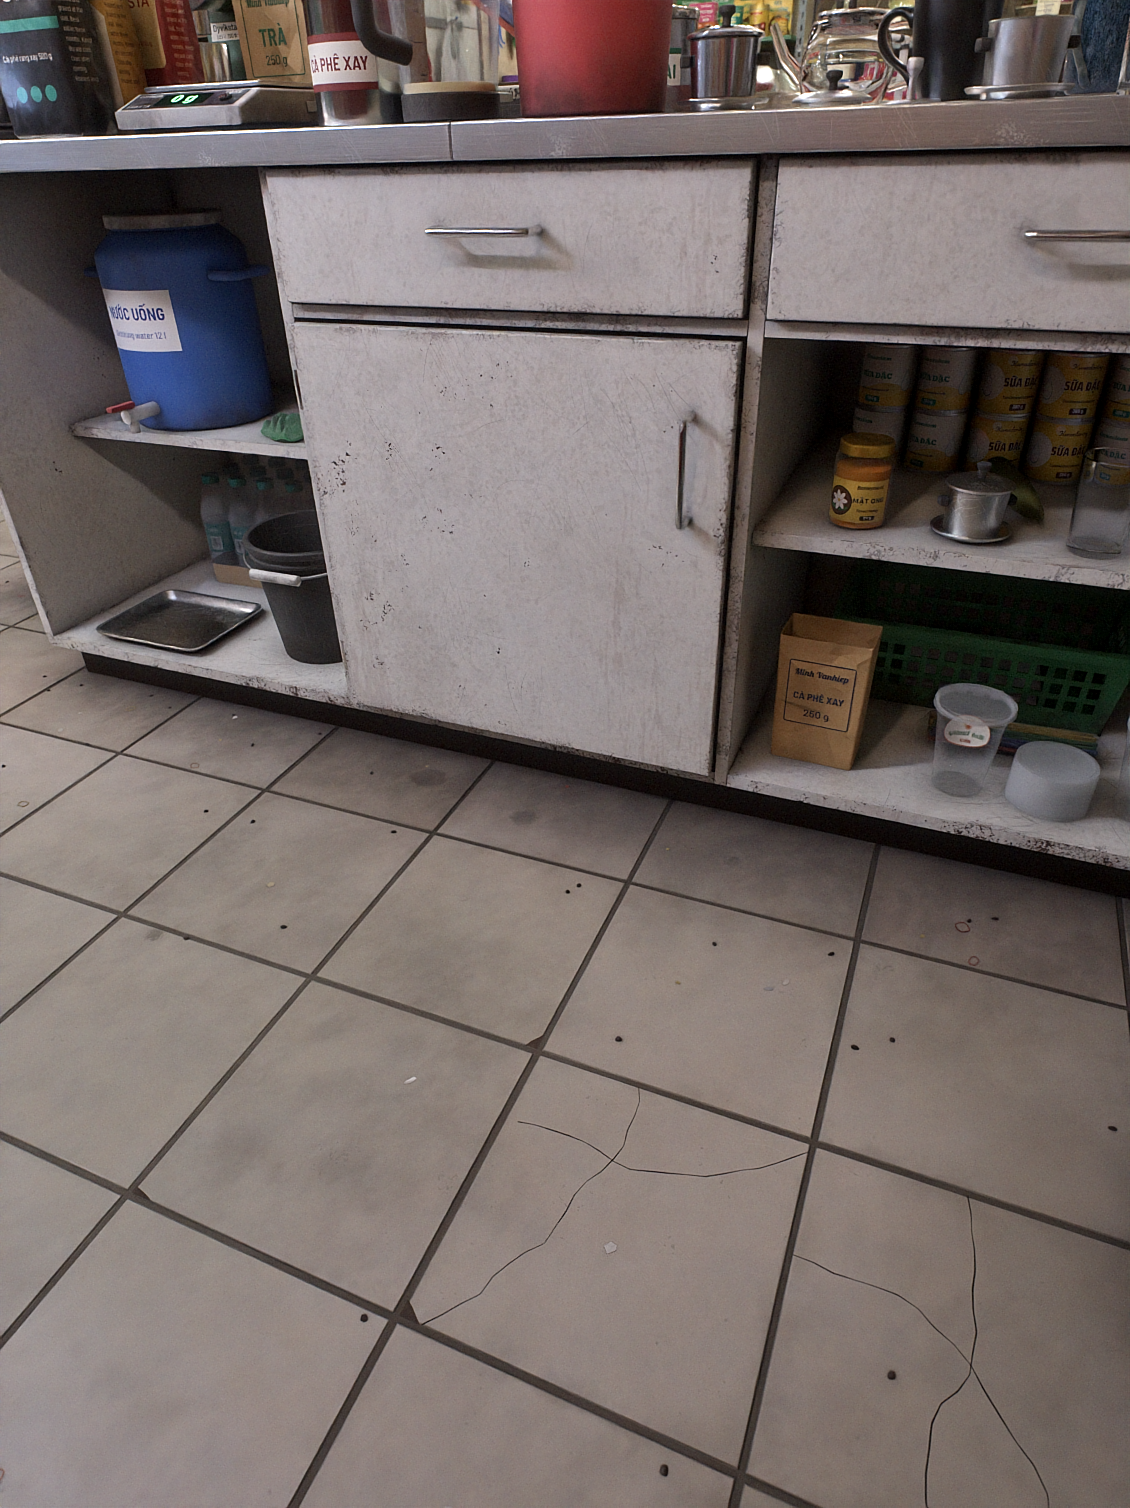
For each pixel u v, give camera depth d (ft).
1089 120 2.545
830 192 2.907
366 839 4.448
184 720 5.419
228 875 4.256
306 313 3.877
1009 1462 2.307
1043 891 4.018
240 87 3.691
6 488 5.186
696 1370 2.500
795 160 2.900
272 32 4.022
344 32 3.255
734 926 3.894
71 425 5.465
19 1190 2.988
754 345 3.265
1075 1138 3.038
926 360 4.065
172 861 4.349
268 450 5.003
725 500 3.529
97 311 5.499
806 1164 2.994
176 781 4.899
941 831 4.148
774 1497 2.264
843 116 2.753
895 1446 2.342
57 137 3.843
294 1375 2.516
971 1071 3.265
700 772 4.220
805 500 3.999
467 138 3.190
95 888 4.204
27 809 4.726
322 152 3.408
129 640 5.521
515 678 4.357
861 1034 3.411
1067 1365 2.484
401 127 3.256
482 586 4.164
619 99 3.116
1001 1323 2.576
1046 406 3.969
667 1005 3.552
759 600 4.152
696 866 4.218
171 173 5.756
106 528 5.852
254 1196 2.950
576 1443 2.367
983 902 3.972
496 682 4.413
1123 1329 2.554
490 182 3.285
